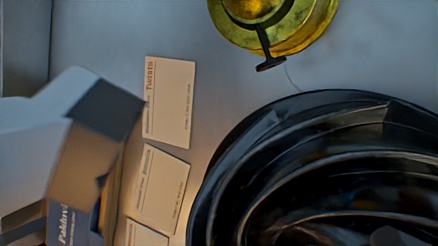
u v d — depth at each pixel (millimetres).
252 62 303
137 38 363
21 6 390
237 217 233
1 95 403
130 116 60
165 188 376
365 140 219
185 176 359
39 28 415
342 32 263
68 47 418
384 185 200
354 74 264
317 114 249
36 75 431
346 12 259
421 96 244
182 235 378
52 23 426
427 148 217
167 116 358
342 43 264
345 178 211
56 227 442
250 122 307
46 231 470
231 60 313
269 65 241
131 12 361
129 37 368
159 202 384
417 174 214
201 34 324
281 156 241
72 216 420
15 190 53
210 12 271
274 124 292
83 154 55
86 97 58
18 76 412
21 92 422
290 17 241
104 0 377
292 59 285
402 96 250
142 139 383
